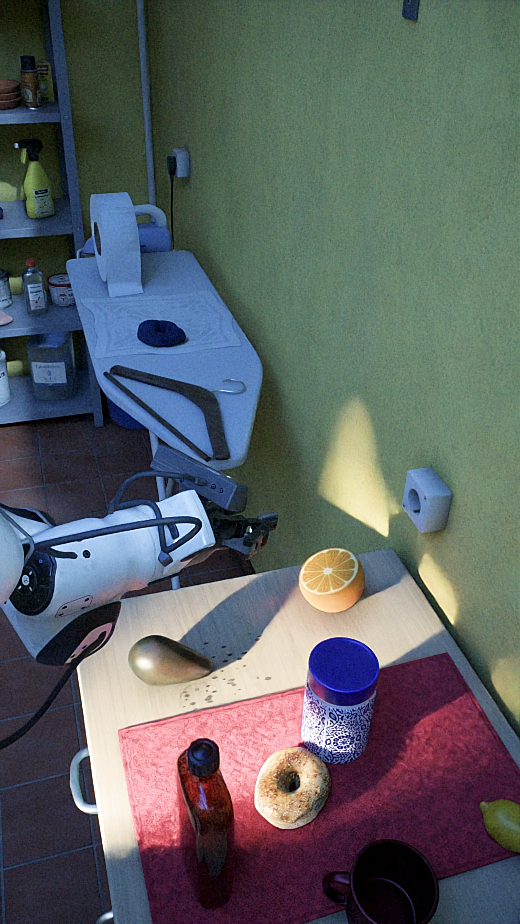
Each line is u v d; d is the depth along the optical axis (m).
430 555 1.231
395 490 1.322
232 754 0.988
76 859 1.743
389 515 1.361
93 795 1.870
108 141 2.914
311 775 0.928
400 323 1.212
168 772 0.965
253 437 2.179
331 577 1.164
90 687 1.071
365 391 1.382
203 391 1.670
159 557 0.821
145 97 2.635
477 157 0.950
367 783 0.960
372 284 1.289
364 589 1.243
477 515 1.075
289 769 0.939
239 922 0.824
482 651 1.118
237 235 2.030
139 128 2.921
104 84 2.803
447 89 0.991
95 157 2.932
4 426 3.170
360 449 1.444
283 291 1.737
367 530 1.469
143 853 0.881
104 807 0.929
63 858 1.744
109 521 0.810
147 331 1.856
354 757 0.981
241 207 1.957
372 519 1.438
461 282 1.026
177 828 0.906
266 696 1.062
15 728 2.015
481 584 1.092
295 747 0.964
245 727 1.021
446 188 1.027
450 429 1.111
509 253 0.916
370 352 1.337
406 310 1.187
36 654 0.815
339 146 1.334
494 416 0.998
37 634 0.793
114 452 3.044
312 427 1.685
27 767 1.925
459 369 1.064
